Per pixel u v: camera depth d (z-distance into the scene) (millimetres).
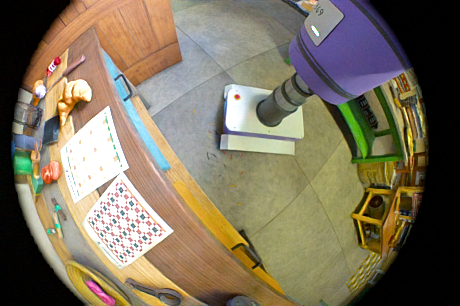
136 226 203
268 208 994
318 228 1001
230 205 975
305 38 245
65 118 203
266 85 1130
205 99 1064
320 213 1021
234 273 205
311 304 830
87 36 248
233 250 307
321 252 967
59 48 252
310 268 933
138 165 220
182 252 205
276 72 1163
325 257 960
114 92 238
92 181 204
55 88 215
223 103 1072
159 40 741
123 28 485
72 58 233
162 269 194
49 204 172
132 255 191
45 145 193
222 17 1231
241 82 1111
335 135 1140
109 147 217
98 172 208
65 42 260
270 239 959
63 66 227
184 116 1033
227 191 987
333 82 252
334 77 239
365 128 981
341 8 103
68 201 188
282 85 534
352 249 992
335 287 886
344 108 969
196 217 237
